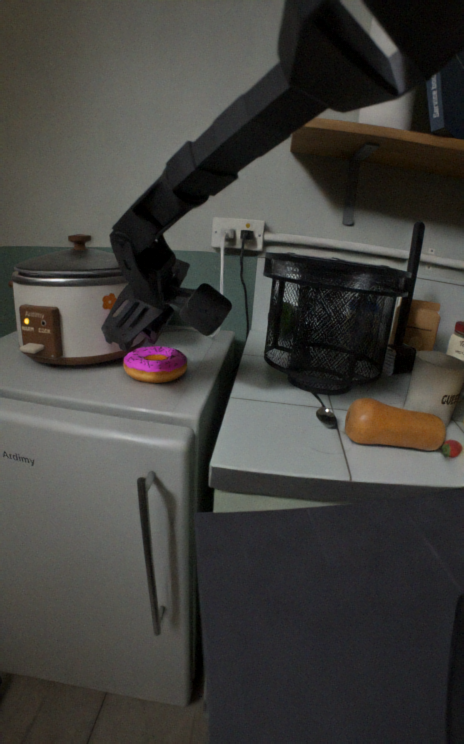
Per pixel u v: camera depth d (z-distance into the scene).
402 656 0.174
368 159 0.710
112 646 0.621
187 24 0.667
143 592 0.535
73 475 0.454
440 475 0.384
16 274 0.551
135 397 0.510
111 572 0.524
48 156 0.793
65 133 0.770
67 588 0.560
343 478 0.376
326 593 0.215
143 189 0.809
